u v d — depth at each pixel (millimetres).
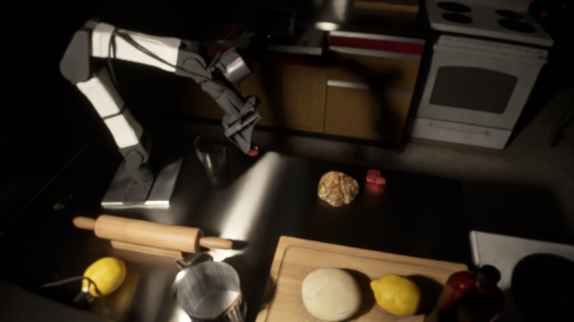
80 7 2311
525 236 1912
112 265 691
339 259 729
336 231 837
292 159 1039
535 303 714
